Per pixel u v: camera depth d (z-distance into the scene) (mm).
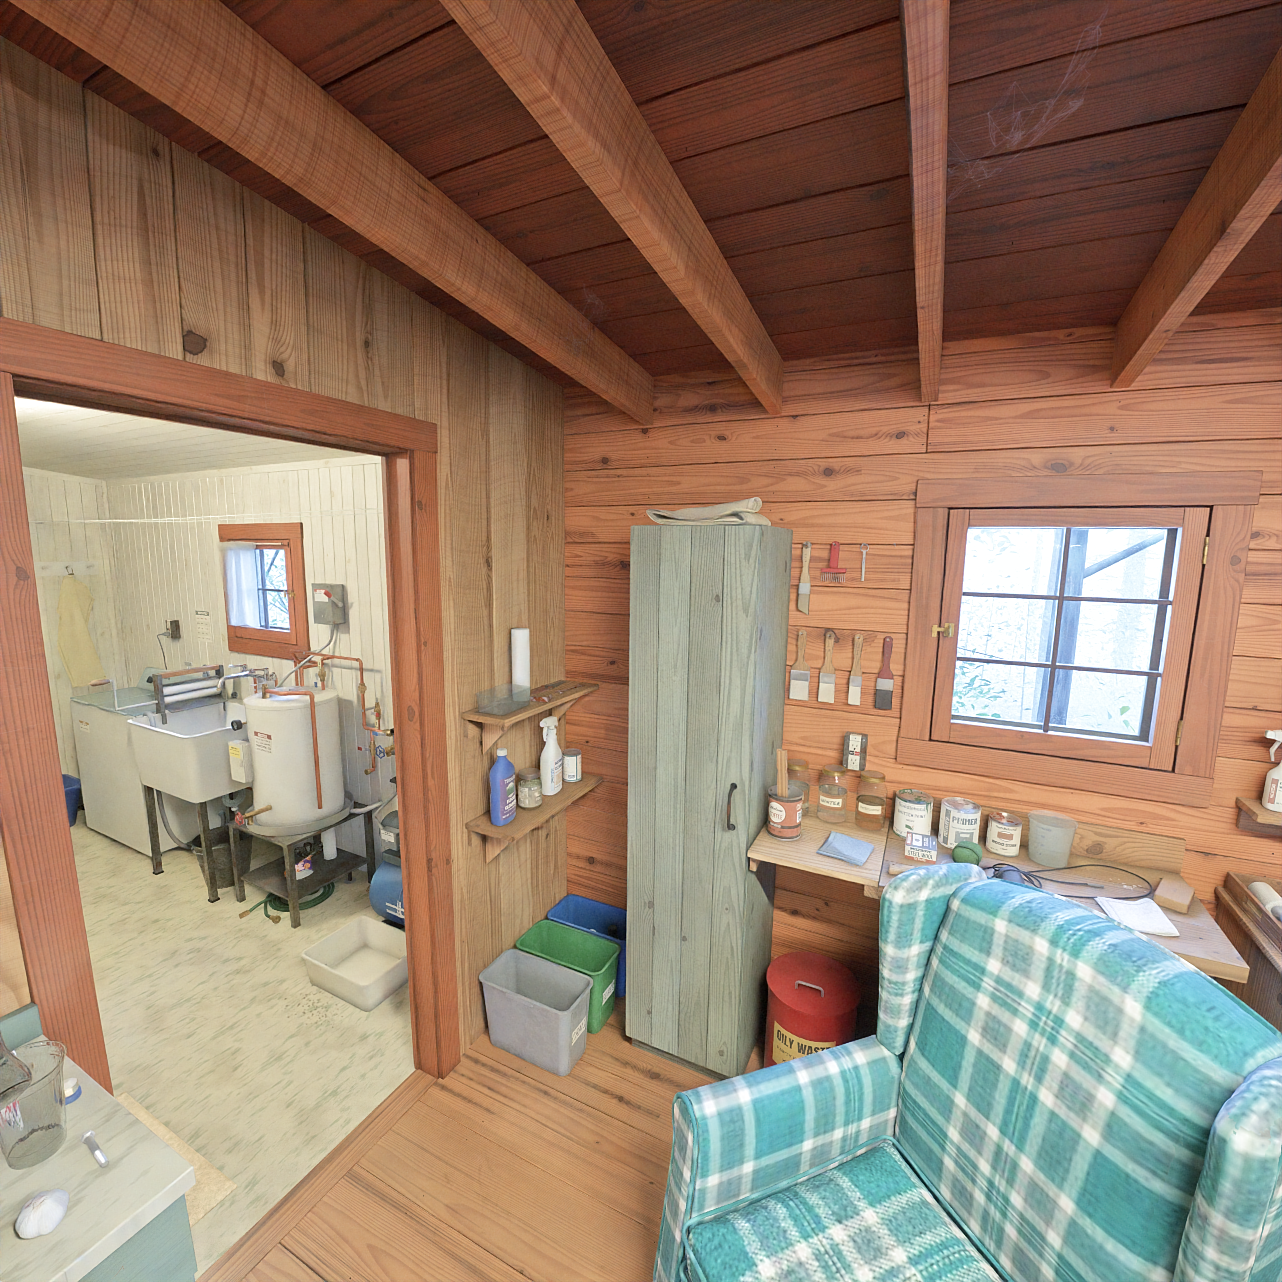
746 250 1355
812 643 2013
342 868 3011
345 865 3041
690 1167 1155
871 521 1883
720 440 2065
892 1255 1056
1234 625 1507
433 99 981
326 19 843
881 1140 1336
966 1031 1180
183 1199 796
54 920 1017
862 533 1900
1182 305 1152
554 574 2351
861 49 846
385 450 1649
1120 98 888
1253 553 1486
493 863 2144
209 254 1173
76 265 990
